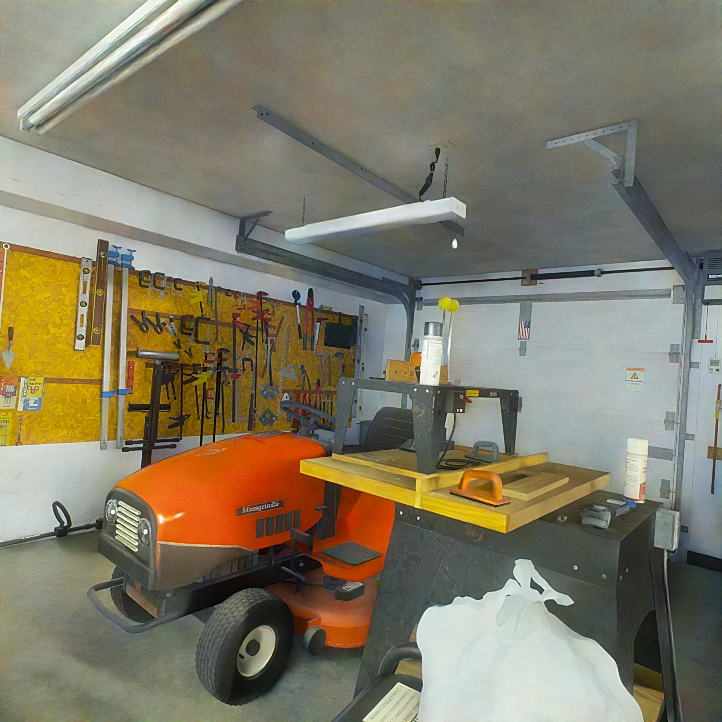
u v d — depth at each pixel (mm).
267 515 1972
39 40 1731
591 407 4094
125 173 2954
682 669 2218
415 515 1617
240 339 4152
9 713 1629
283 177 2815
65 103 1983
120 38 1620
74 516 3237
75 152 2698
